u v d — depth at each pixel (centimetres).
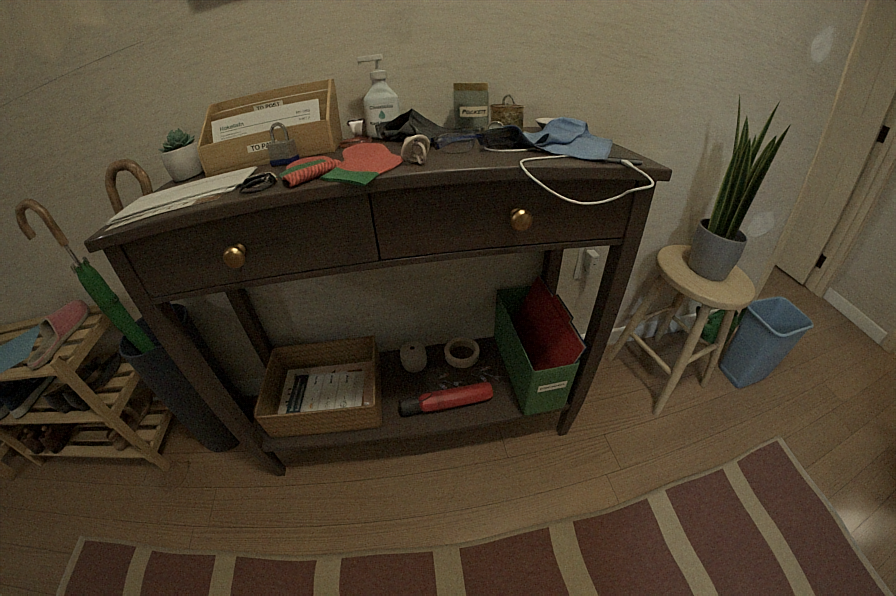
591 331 70.6
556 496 82.2
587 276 102.1
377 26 52.7
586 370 76.2
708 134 76.6
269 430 76.4
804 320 89.6
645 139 76.2
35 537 56.0
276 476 86.6
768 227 103.1
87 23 35.4
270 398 83.1
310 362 96.9
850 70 61.9
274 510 78.4
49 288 66.5
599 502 79.5
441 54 58.4
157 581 57.0
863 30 53.0
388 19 52.2
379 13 51.1
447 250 50.4
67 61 38.0
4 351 56.2
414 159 44.0
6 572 45.8
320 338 99.8
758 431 89.0
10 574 45.8
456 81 62.5
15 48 31.9
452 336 108.8
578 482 84.8
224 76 51.7
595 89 66.8
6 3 26.6
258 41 49.3
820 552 54.6
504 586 64.5
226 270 45.1
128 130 51.5
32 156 45.7
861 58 86.9
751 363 95.5
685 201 90.3
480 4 52.7
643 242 97.9
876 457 70.2
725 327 89.4
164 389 69.9
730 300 73.1
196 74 49.6
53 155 47.7
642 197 49.3
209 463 87.6
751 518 67.5
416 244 48.9
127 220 37.8
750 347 95.3
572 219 50.5
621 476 84.7
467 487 85.7
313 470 89.0
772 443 83.8
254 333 86.2
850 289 128.0
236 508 77.5
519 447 94.8
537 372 73.0
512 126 47.5
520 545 72.0
